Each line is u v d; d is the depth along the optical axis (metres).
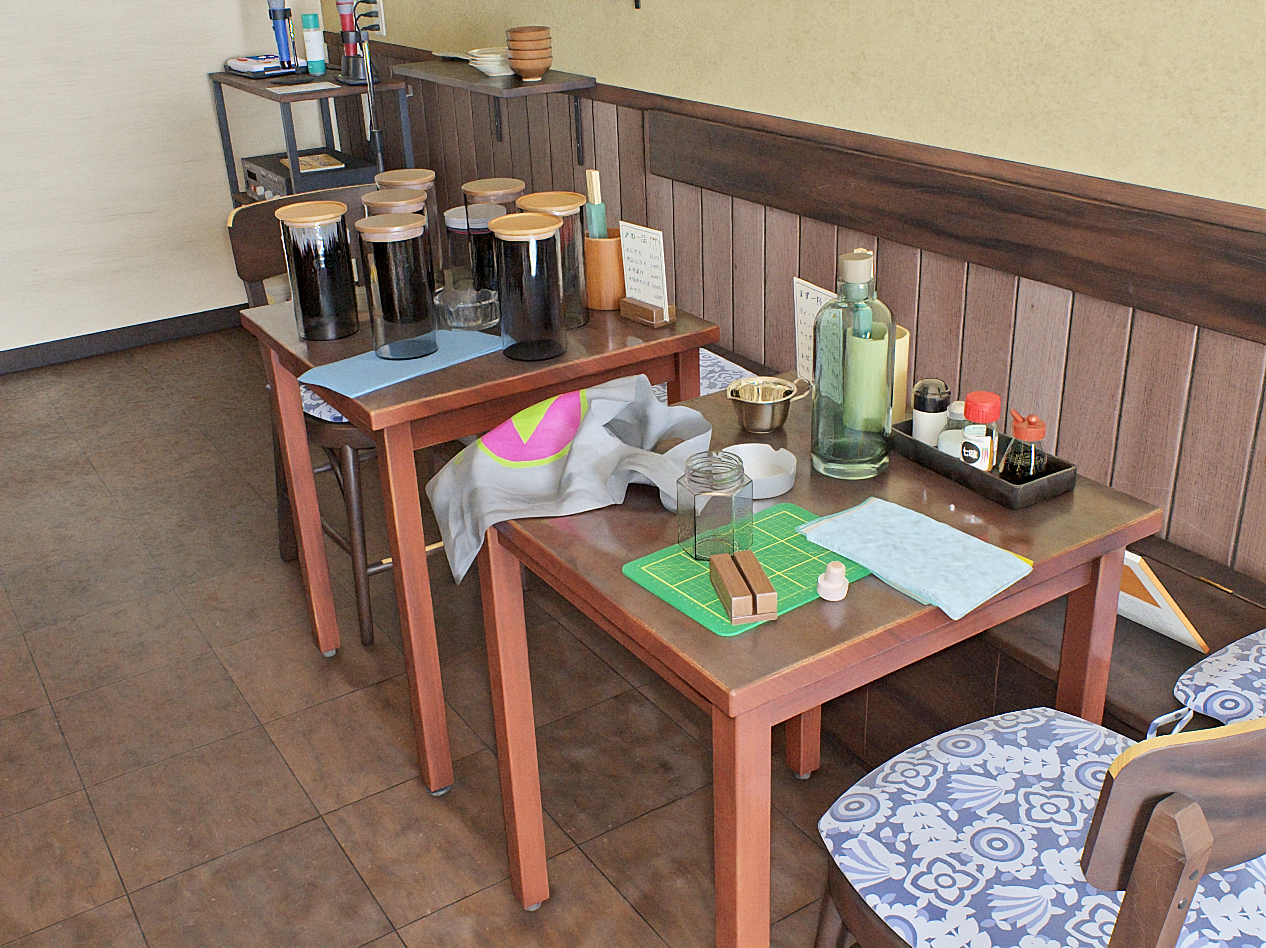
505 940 1.797
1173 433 1.845
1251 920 1.147
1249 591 1.759
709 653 1.176
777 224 2.491
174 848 1.997
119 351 4.226
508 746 1.708
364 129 4.188
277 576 2.785
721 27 2.478
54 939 1.830
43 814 2.083
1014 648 1.661
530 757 1.733
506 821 1.794
